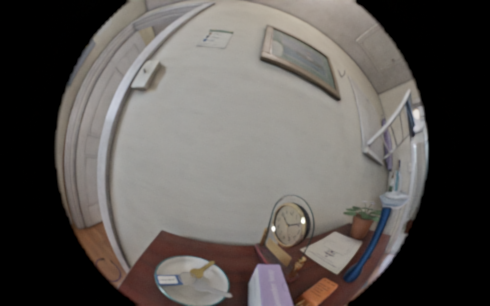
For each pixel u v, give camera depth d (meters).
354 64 0.635
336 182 0.348
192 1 0.342
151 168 0.244
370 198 0.436
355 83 0.487
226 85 0.301
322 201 0.327
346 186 0.362
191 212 0.253
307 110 0.346
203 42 0.302
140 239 0.201
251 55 0.331
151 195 0.236
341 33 0.417
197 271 0.098
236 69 0.313
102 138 0.188
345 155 0.372
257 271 0.097
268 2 0.415
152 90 0.259
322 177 0.334
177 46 0.285
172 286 0.056
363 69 0.653
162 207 0.238
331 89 0.364
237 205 0.276
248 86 0.313
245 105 0.305
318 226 0.317
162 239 0.163
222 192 0.273
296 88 0.348
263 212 0.286
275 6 0.450
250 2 0.440
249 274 0.128
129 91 0.236
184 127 0.271
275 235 0.185
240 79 0.311
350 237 0.195
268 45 0.322
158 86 0.264
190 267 0.113
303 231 0.133
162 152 0.254
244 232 0.271
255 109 0.309
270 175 0.299
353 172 0.381
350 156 0.381
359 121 0.438
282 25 0.418
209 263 0.124
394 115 0.179
